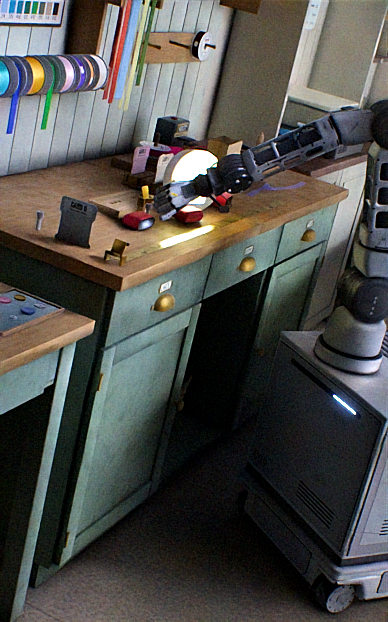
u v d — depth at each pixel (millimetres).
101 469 2676
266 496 3071
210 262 2831
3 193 2736
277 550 3034
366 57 4649
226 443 3685
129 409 2702
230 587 2891
